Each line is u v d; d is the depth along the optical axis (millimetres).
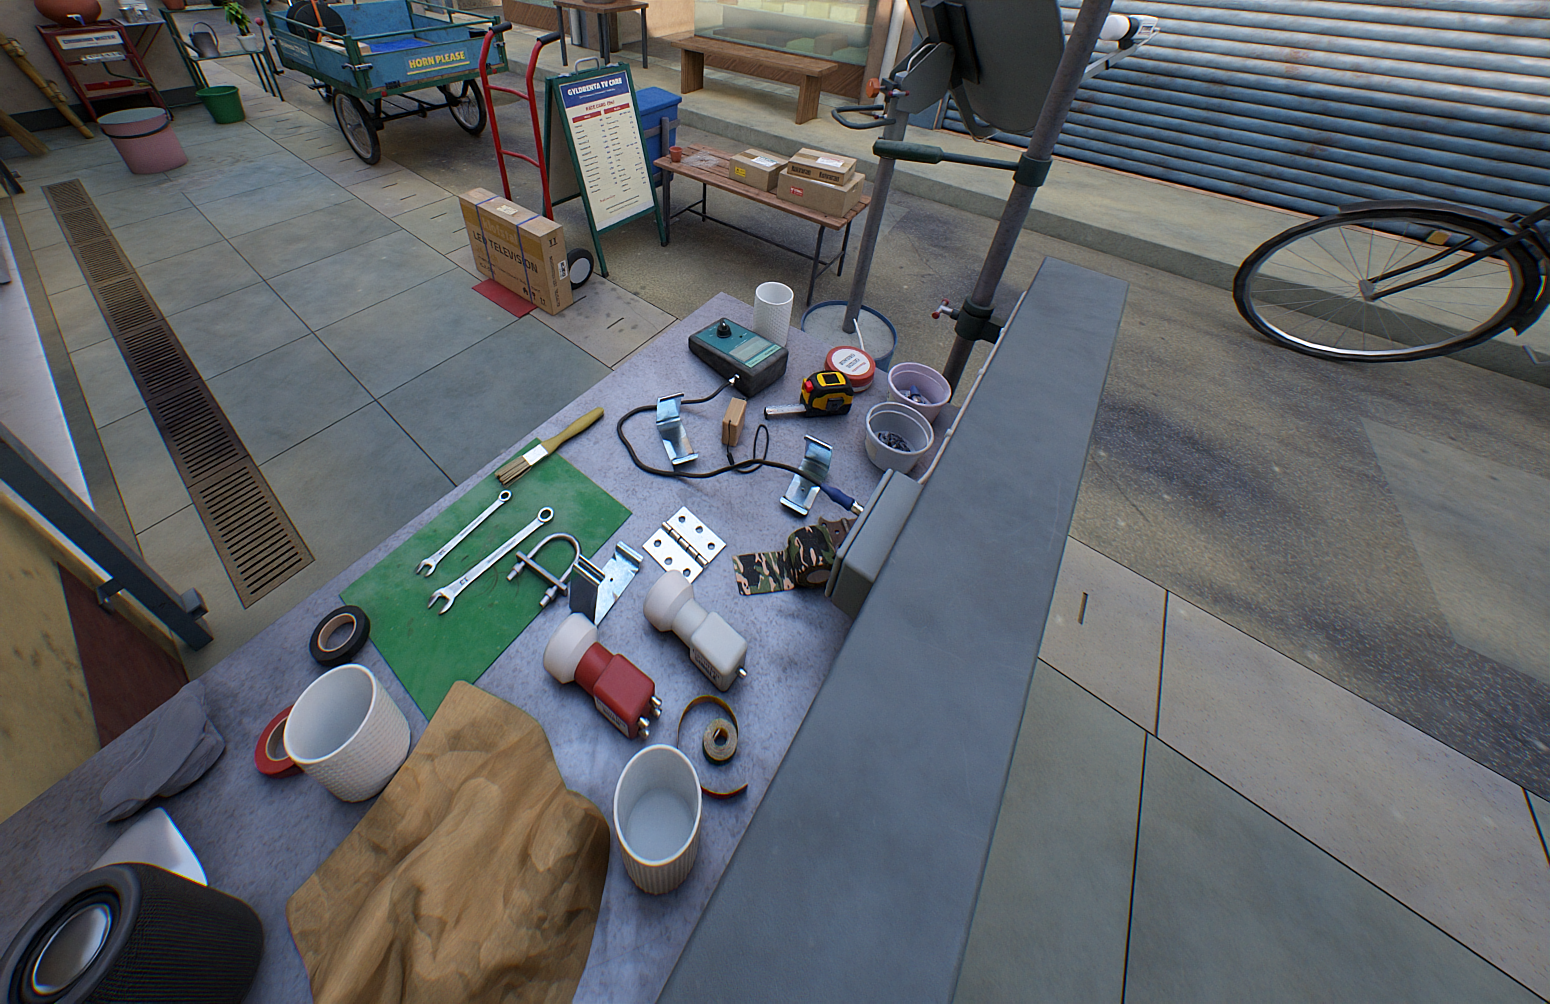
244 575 1412
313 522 1537
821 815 339
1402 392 2080
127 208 3033
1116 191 3230
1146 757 1151
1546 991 909
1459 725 1211
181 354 2083
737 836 497
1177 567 1492
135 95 4290
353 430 1806
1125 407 1979
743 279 2604
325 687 498
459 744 540
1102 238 2873
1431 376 2158
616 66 2445
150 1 4169
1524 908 986
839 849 327
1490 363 2187
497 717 555
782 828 334
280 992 420
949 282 2627
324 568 1432
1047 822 1064
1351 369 2181
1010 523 506
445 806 507
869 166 3549
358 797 499
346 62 2971
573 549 712
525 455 818
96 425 1797
